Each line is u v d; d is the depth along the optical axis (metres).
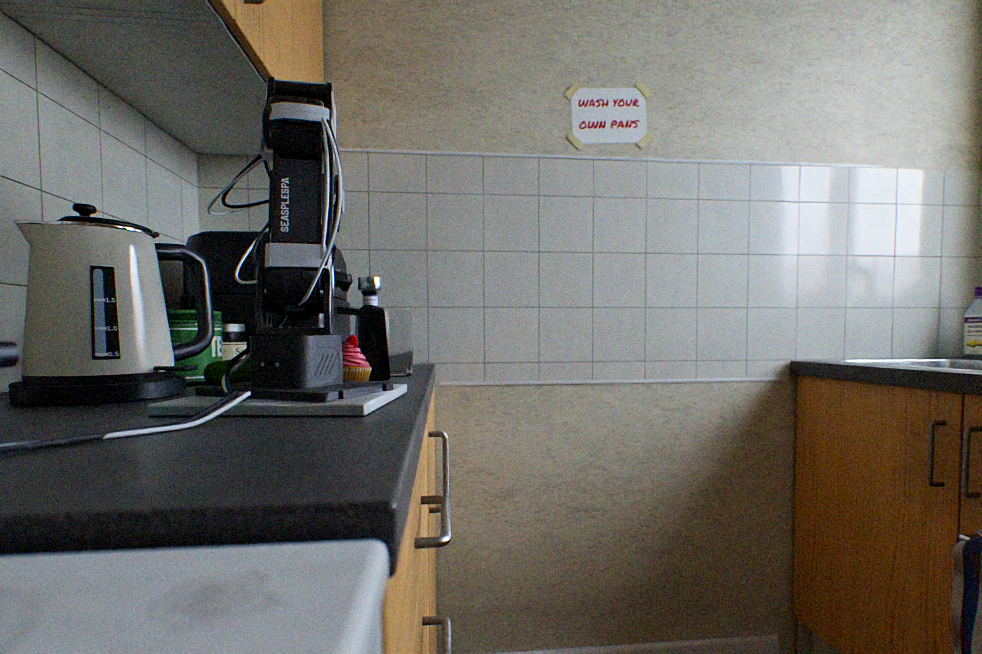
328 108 0.683
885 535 1.246
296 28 1.115
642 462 1.526
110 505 0.245
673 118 1.489
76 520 0.235
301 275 0.586
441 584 1.479
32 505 0.246
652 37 1.472
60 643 0.156
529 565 1.504
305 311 0.603
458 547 1.479
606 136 1.470
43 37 0.823
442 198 1.431
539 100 1.447
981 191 1.597
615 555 1.530
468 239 1.443
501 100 1.436
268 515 0.243
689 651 1.552
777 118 1.522
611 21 1.458
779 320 1.551
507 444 1.481
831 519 1.419
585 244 1.479
